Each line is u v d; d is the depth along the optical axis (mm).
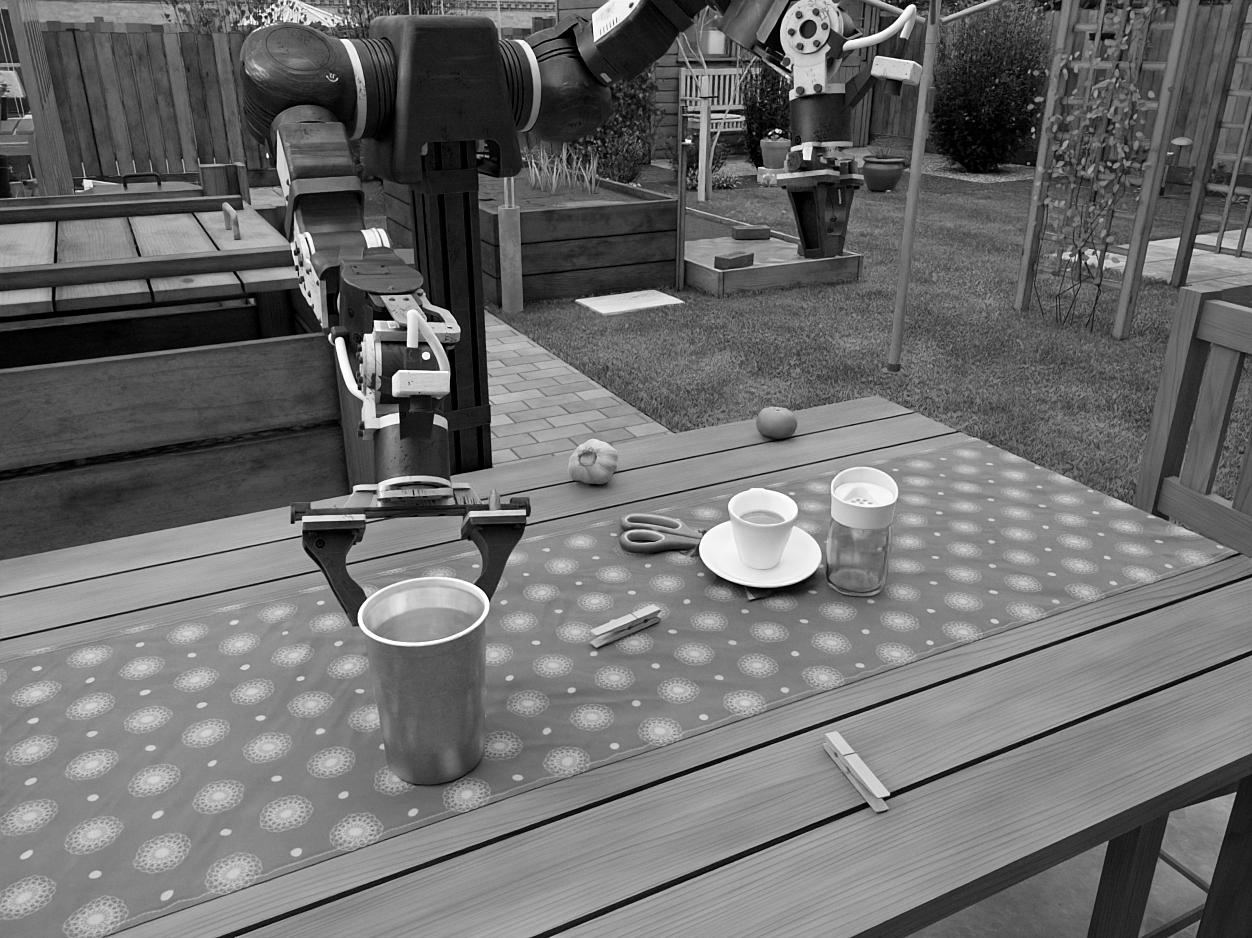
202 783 714
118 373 1453
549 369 4008
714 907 613
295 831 671
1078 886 1568
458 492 760
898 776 721
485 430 1237
